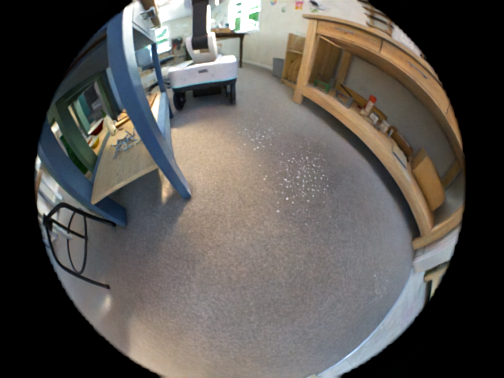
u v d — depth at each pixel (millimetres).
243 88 1208
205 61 787
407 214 498
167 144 392
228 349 197
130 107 172
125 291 255
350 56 675
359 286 325
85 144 253
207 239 449
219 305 318
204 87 753
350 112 710
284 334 246
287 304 325
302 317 287
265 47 1639
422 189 369
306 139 776
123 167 313
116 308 168
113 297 202
